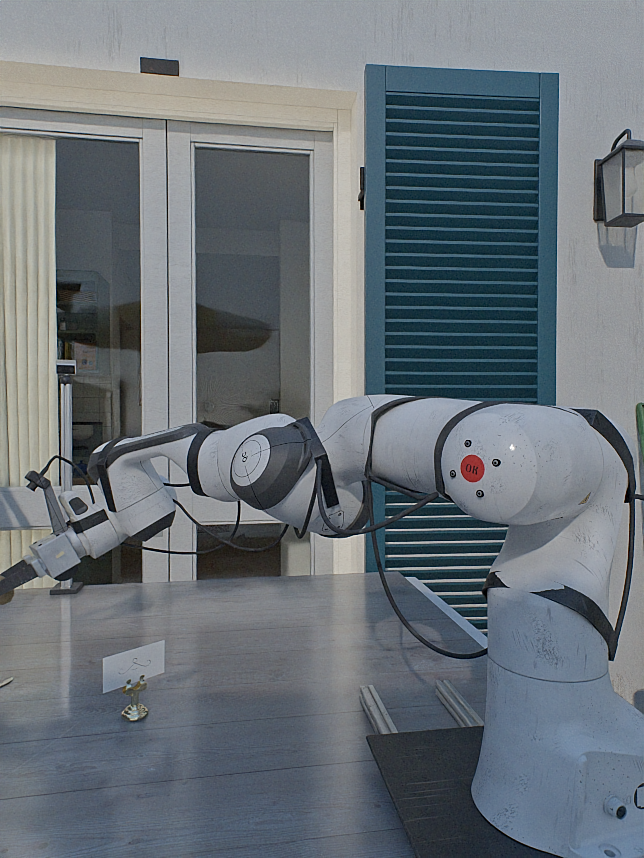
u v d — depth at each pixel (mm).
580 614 527
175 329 1732
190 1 1608
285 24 1645
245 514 1767
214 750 720
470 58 1721
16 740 747
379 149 1600
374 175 1600
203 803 621
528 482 472
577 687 527
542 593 533
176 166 1728
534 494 476
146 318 1720
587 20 1770
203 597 1345
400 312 1623
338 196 1766
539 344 1646
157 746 729
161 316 1726
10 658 1005
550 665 528
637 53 1794
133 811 610
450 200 1642
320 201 1789
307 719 793
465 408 579
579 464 505
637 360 1805
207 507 1751
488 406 547
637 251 1802
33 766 691
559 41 1759
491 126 1632
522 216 1642
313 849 555
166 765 689
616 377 1796
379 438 663
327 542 1802
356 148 1686
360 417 694
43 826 589
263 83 1638
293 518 745
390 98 1612
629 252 1798
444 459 525
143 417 1728
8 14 1545
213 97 1705
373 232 1601
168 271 1757
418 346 1619
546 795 521
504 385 1642
